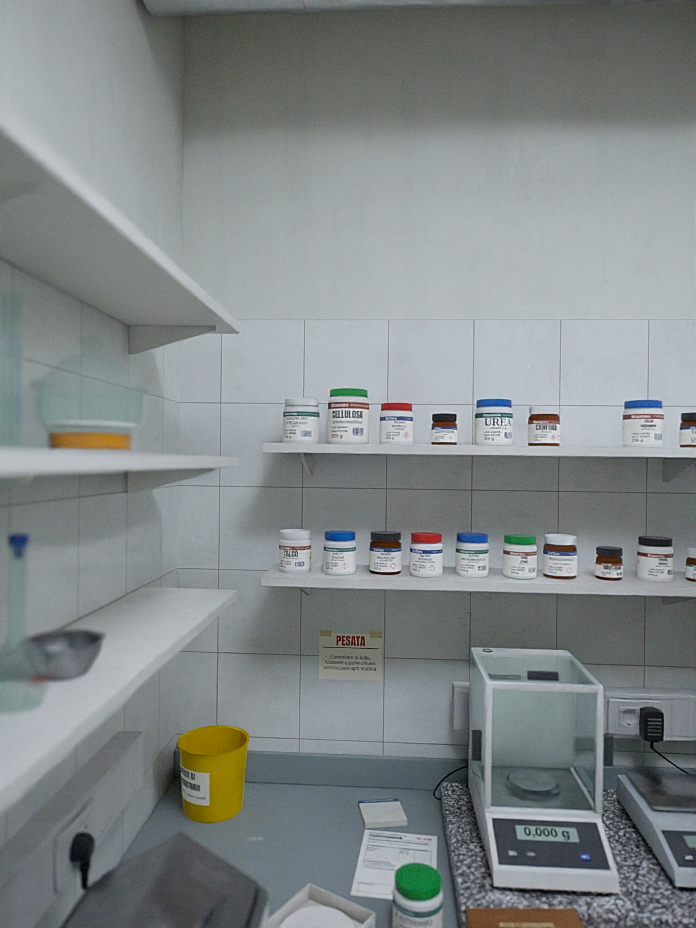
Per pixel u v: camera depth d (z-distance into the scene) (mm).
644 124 1541
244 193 1599
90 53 1111
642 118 1541
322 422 1588
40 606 973
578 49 1550
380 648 1579
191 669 1608
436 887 1050
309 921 1089
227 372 1602
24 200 664
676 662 1537
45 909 899
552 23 1553
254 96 1597
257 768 1578
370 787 1564
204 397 1605
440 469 1571
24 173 601
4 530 879
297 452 1391
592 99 1548
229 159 1601
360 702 1583
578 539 1551
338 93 1584
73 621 1076
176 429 1586
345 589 1585
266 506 1596
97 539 1162
